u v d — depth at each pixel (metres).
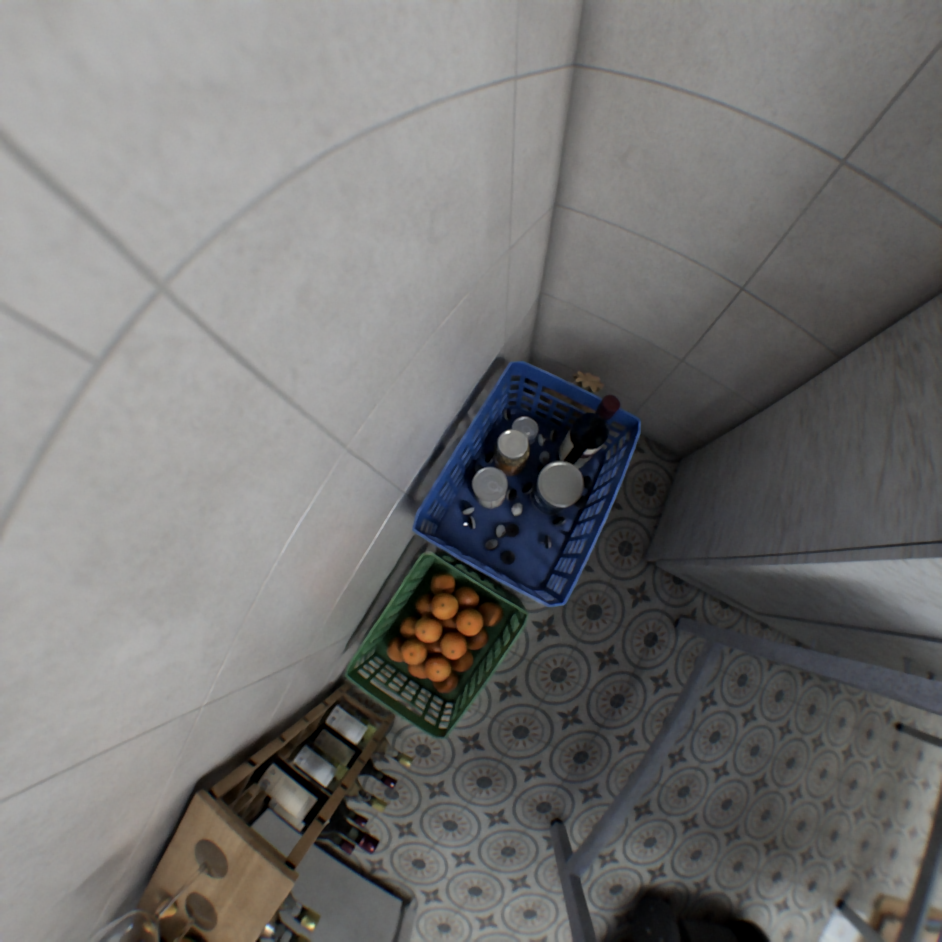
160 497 0.145
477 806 0.649
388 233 0.220
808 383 0.445
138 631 0.146
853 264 0.254
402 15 0.094
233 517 0.216
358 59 0.099
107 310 0.080
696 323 0.544
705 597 0.836
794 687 0.690
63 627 0.093
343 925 0.367
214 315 0.134
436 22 0.110
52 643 0.087
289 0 0.059
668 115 0.256
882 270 0.229
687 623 0.756
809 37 0.114
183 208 0.087
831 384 0.377
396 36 0.102
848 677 0.259
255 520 0.244
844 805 0.491
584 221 0.490
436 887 0.533
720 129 0.236
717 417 0.728
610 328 0.705
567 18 0.180
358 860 0.564
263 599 0.298
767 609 0.606
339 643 0.634
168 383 0.125
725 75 0.181
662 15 0.159
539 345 0.921
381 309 0.271
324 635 0.525
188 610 0.193
